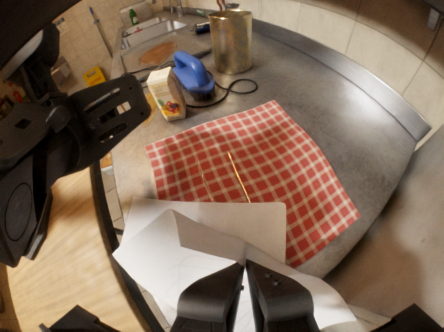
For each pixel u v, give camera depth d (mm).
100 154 122
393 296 60
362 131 278
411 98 239
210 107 326
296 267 173
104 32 1293
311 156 253
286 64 414
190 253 154
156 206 223
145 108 127
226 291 58
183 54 306
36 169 50
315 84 360
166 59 478
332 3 274
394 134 271
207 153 267
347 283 130
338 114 303
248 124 295
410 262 73
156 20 1188
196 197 230
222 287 63
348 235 185
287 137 276
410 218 124
